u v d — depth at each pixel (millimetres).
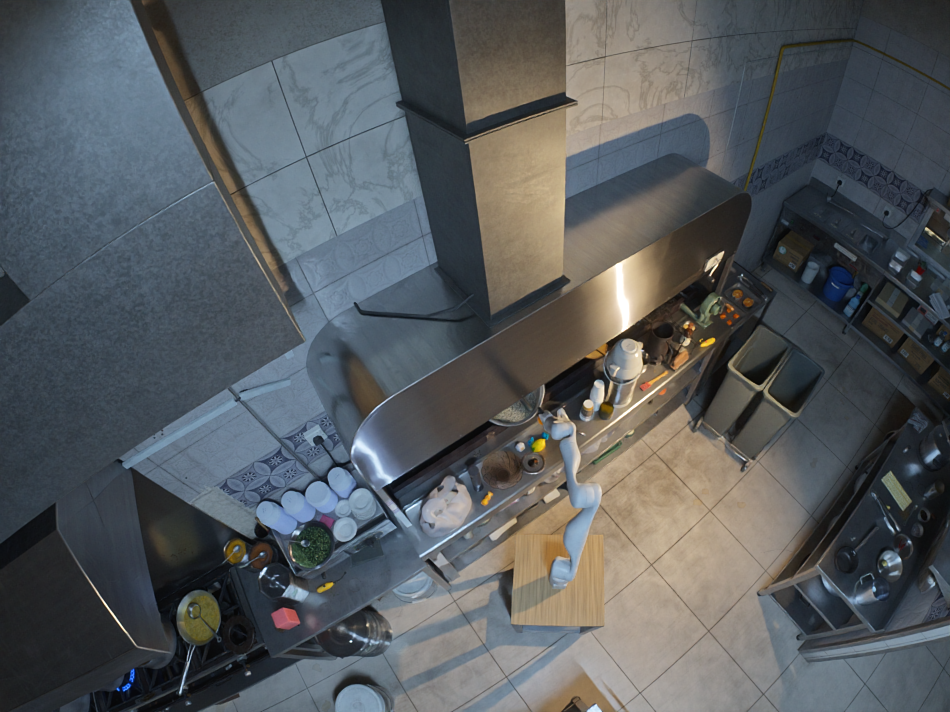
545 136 1114
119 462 1339
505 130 1033
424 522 2011
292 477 2026
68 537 871
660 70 1677
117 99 479
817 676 2049
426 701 2344
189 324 808
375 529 2068
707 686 2188
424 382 1429
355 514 2033
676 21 1519
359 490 2069
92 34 390
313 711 2314
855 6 2127
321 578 2101
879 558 1689
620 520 2936
